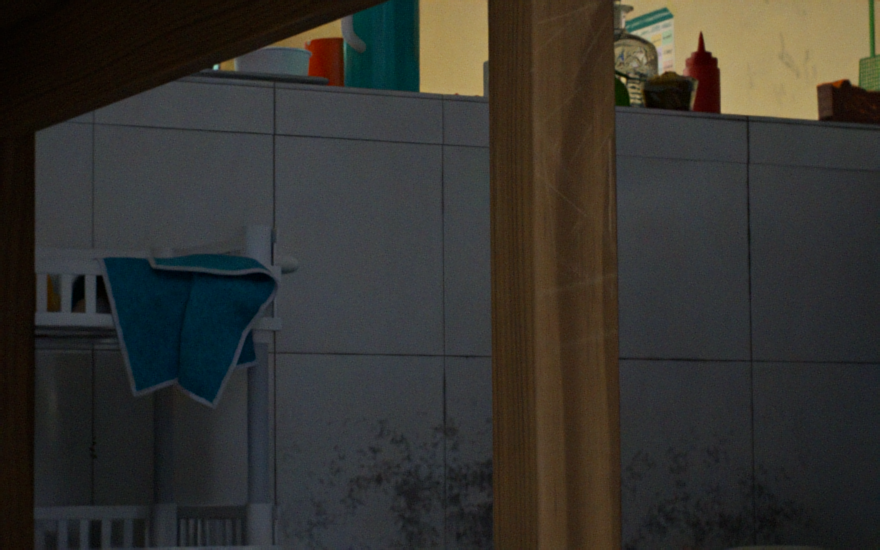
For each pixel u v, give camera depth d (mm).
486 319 3050
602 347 1201
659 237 3173
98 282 2526
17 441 1907
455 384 3024
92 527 2802
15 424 1908
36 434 2780
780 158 3265
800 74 4761
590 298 1200
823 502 3257
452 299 3031
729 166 3230
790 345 3252
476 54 5850
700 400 3182
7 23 1872
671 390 3164
